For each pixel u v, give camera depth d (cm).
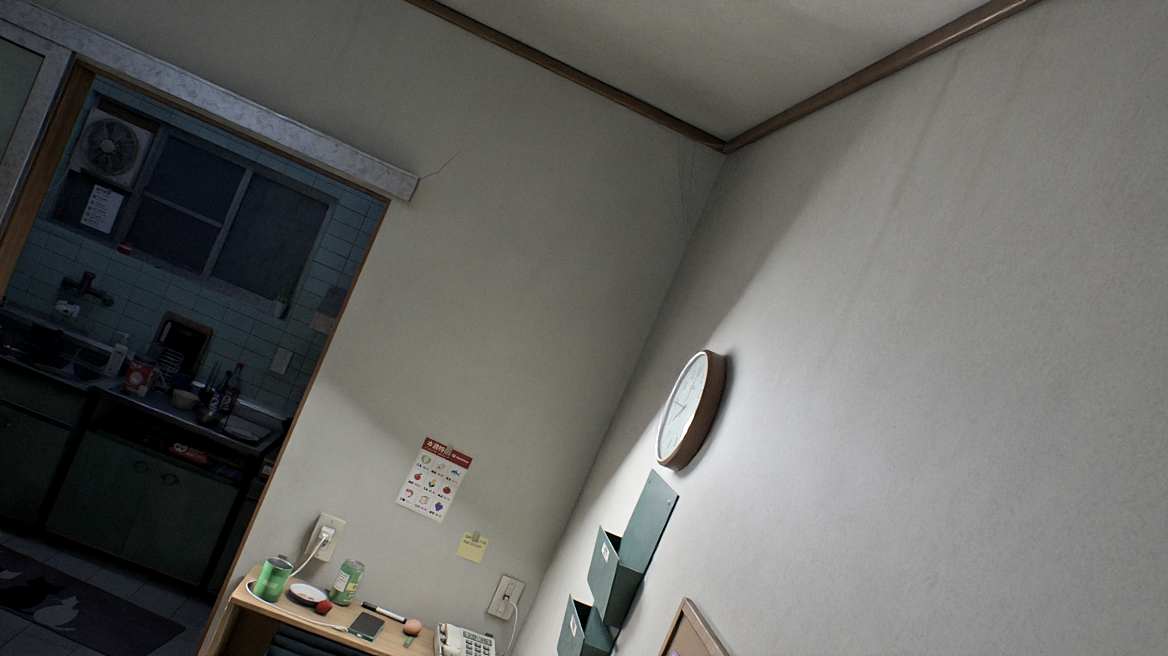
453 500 276.4
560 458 279.7
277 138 256.0
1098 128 100.6
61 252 477.4
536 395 277.3
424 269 270.2
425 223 269.2
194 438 475.6
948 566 94.1
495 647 281.4
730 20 185.9
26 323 474.4
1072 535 79.5
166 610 431.5
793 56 190.2
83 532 441.4
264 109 255.0
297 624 242.7
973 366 104.8
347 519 272.6
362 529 273.4
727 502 160.4
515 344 275.3
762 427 159.2
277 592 246.3
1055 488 83.9
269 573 244.8
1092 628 73.3
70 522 440.3
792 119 218.2
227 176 493.6
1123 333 83.8
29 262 475.7
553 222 274.1
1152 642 67.6
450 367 273.3
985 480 94.1
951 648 88.5
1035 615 79.8
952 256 120.0
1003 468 92.2
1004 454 92.9
